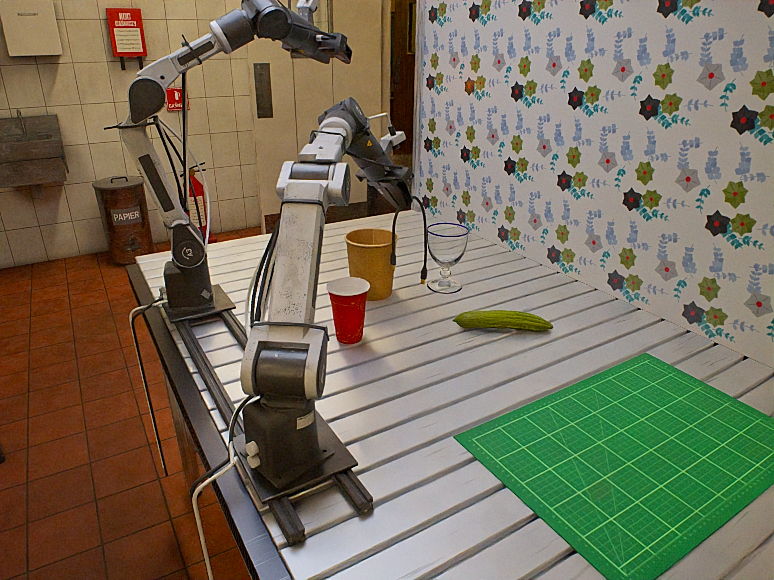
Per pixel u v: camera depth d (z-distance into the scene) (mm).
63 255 3628
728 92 906
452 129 1571
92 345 2591
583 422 798
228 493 671
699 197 992
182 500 1718
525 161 1352
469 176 1552
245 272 1311
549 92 1239
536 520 634
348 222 1683
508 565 578
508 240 1469
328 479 692
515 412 820
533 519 650
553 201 1302
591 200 1206
